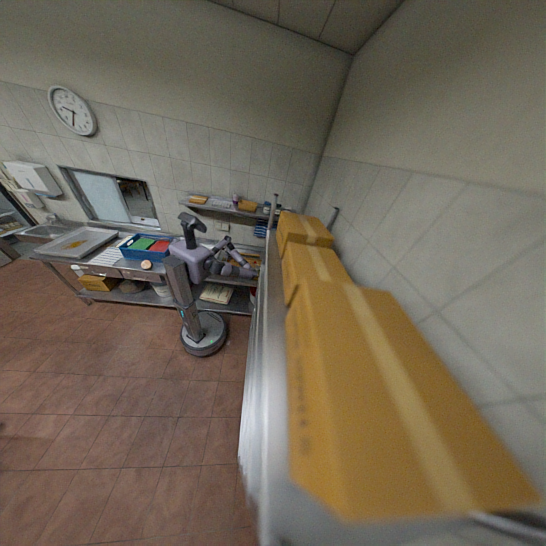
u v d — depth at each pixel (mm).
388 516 136
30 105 1127
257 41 989
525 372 254
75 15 885
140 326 1846
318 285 386
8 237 2281
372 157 743
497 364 287
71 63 1009
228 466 1168
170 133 1295
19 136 1244
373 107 771
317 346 260
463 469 171
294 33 971
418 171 504
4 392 1192
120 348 1624
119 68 1039
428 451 178
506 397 270
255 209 1578
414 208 501
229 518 991
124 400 1327
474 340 324
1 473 927
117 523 894
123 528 886
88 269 1458
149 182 1544
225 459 1193
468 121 379
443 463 171
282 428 323
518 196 286
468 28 393
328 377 225
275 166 1499
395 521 253
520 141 292
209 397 1478
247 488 459
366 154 792
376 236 658
